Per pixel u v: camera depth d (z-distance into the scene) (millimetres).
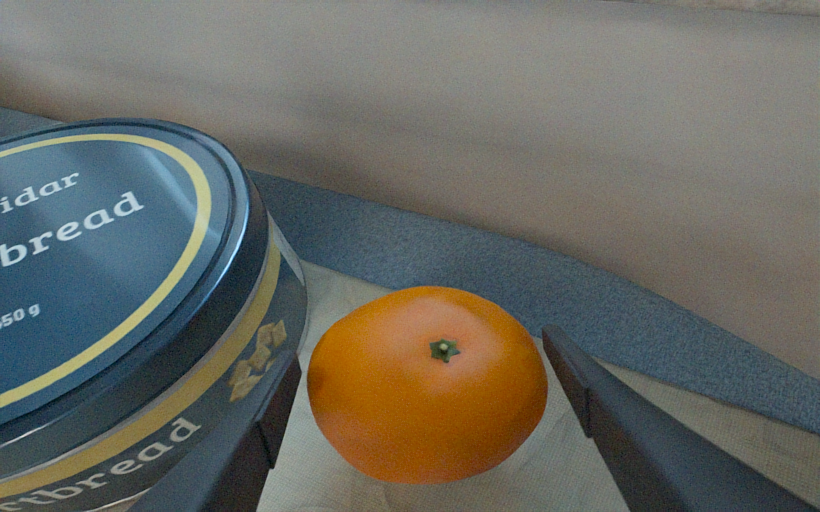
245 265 194
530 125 270
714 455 94
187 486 101
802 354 326
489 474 200
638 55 214
